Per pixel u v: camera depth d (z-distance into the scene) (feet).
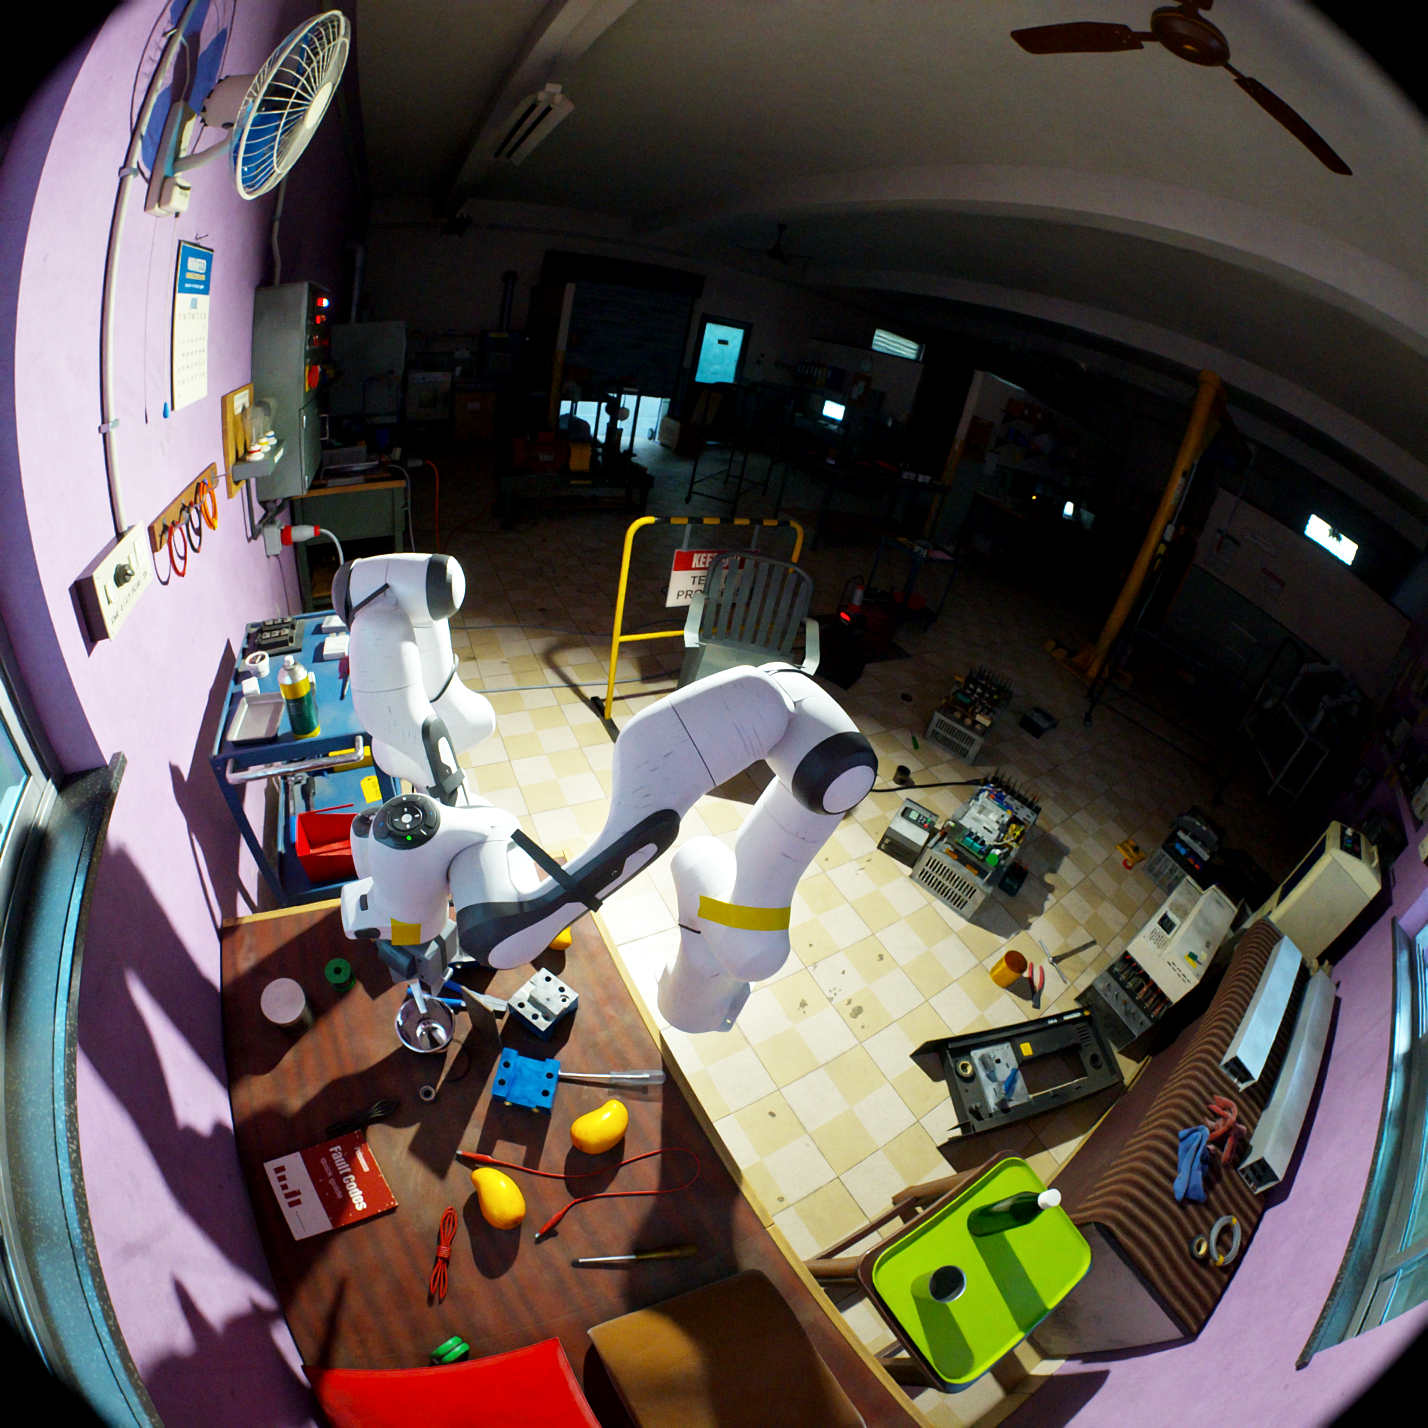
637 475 14.835
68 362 1.013
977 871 6.400
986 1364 1.529
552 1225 2.134
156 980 1.776
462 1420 0.917
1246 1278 1.340
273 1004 2.463
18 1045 0.662
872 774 2.040
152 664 2.449
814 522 16.982
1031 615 16.924
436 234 16.149
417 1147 2.283
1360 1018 2.667
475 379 19.719
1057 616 17.714
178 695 2.861
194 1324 0.559
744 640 7.833
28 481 0.961
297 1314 1.201
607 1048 3.083
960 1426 1.769
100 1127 0.831
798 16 3.660
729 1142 4.075
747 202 13.270
